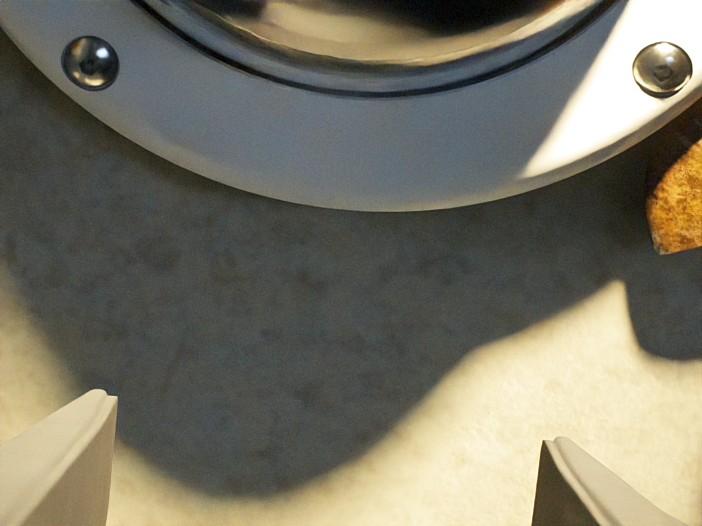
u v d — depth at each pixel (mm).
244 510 407
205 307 384
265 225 375
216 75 341
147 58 341
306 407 393
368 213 371
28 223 379
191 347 389
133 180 373
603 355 381
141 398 396
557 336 380
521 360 383
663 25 329
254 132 345
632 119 337
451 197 349
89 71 343
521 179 345
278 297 382
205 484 405
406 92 341
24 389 398
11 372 396
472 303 378
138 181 373
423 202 350
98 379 395
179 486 405
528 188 348
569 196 366
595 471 178
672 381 382
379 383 389
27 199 377
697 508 396
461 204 351
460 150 343
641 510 165
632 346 380
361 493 402
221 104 343
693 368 381
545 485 187
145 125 347
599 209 366
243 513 407
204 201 373
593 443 391
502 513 401
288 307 383
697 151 348
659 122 339
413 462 397
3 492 149
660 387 383
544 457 190
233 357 389
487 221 370
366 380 389
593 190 365
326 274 378
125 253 380
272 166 348
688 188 350
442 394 389
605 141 340
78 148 371
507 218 369
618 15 329
